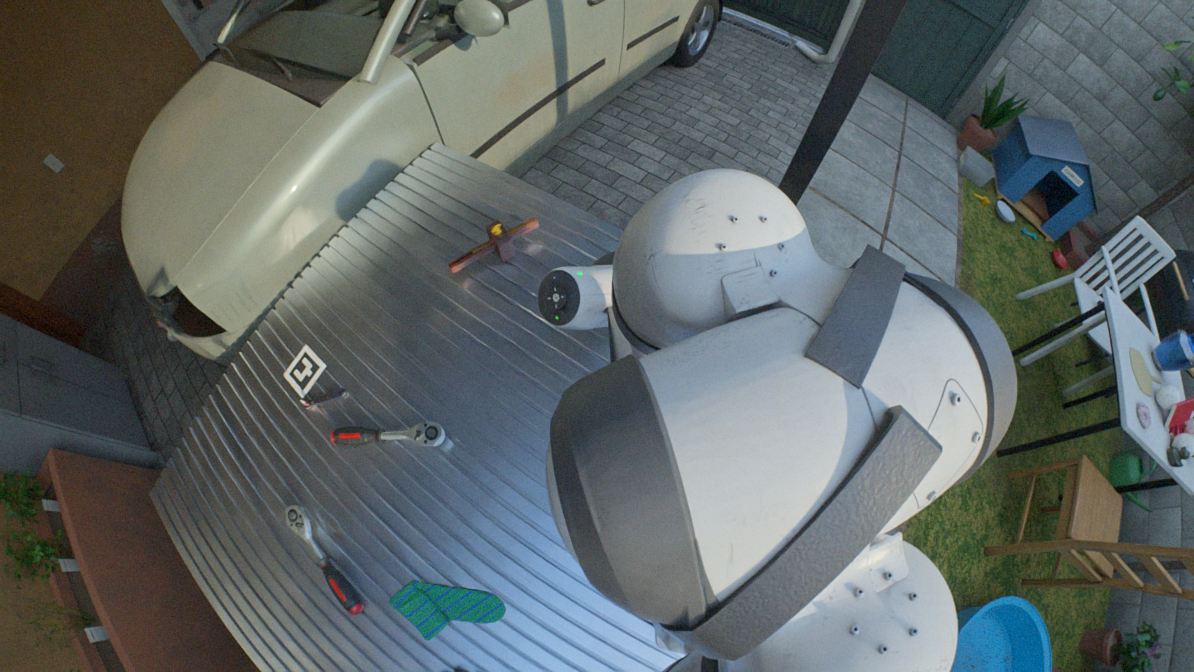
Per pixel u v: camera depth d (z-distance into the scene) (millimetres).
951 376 109
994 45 1688
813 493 104
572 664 563
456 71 962
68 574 551
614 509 111
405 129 942
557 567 631
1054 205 1978
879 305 126
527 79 1216
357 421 713
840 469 104
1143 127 1165
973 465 118
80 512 648
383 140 903
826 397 111
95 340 1483
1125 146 1351
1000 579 1112
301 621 542
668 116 2114
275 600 552
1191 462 597
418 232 890
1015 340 1605
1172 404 636
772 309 159
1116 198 1622
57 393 802
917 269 1752
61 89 836
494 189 942
